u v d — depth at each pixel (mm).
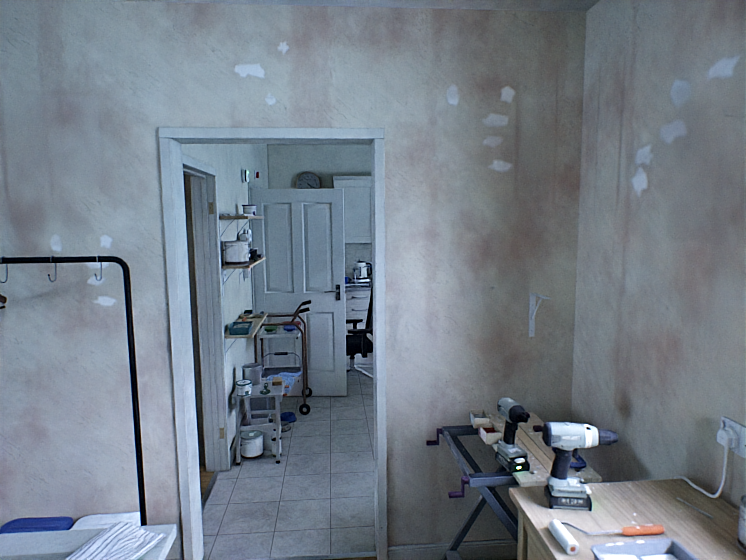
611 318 2114
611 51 2074
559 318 2426
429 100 2255
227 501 3085
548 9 2234
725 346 1504
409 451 2445
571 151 2334
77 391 2282
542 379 2456
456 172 2303
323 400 4786
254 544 2674
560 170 2341
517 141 2308
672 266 1730
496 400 2450
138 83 2148
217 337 3345
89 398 2290
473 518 2353
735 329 1466
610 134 2094
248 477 3370
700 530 1346
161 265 2246
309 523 2853
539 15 2250
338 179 5906
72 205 2185
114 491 2350
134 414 2055
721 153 1504
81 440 2309
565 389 2472
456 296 2372
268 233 4711
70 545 1398
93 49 2118
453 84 2255
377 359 2359
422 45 2224
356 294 5833
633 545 1216
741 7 1422
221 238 3447
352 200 5959
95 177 2179
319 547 2644
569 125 2319
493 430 2122
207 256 3265
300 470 3457
